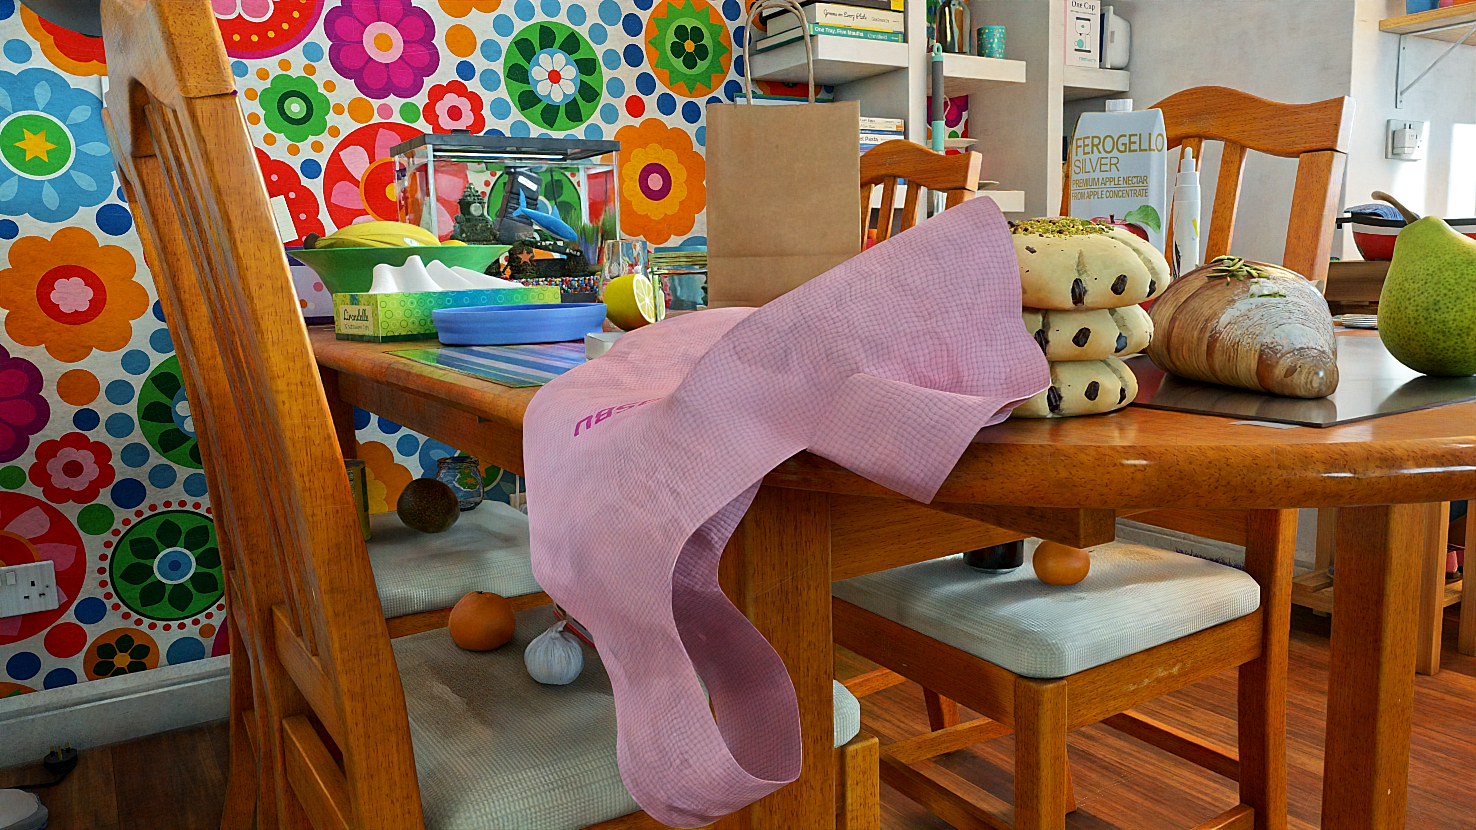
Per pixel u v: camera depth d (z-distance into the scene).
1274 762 1.235
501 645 0.995
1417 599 1.000
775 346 0.474
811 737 0.632
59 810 1.686
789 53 2.350
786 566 0.609
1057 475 0.419
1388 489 0.408
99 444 1.884
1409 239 0.585
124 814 1.668
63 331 1.838
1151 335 0.510
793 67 2.358
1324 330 0.535
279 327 0.627
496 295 1.242
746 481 0.441
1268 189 2.497
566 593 0.523
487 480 2.266
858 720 0.902
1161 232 0.911
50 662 1.879
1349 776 1.018
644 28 2.347
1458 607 2.432
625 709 0.500
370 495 2.141
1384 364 0.657
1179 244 0.677
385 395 1.412
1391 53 2.384
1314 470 0.406
